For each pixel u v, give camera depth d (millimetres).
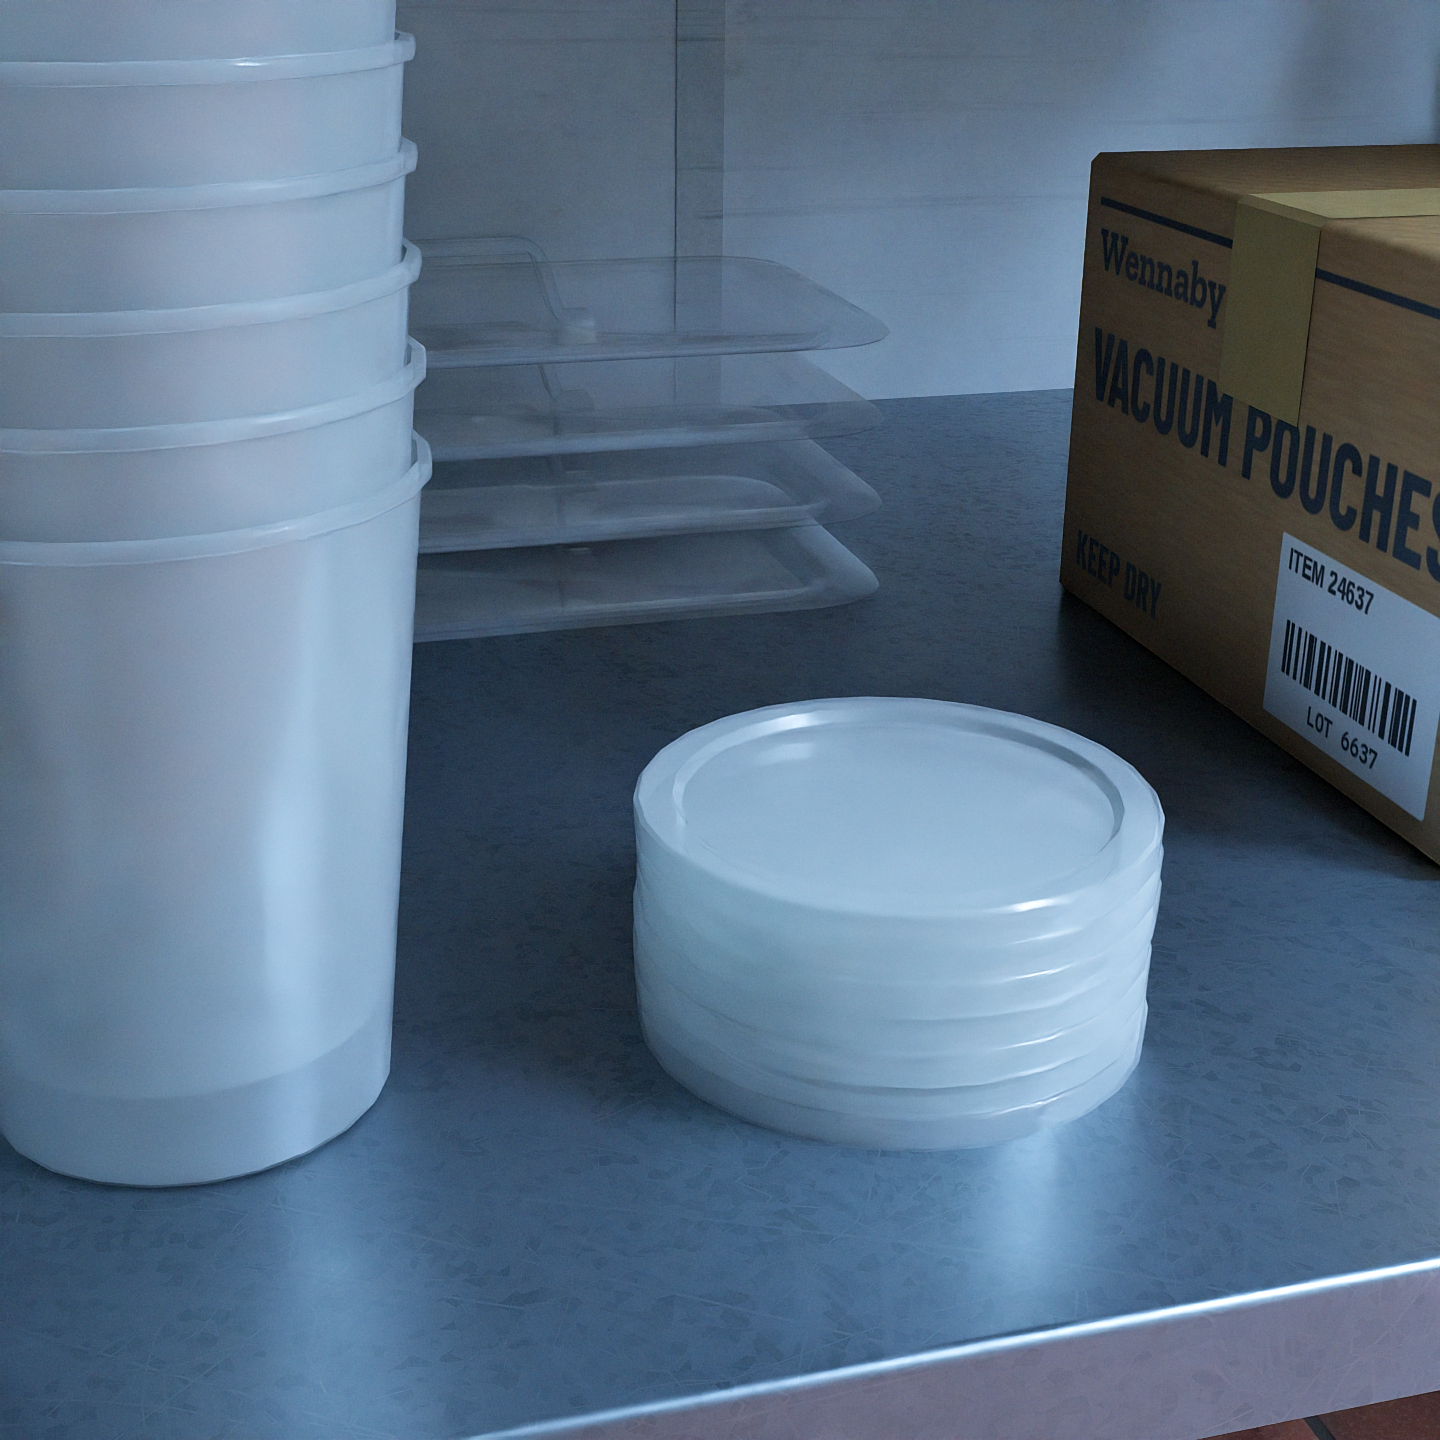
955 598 778
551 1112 456
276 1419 365
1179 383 684
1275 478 632
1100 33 1079
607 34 1010
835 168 1066
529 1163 438
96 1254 408
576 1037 485
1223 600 670
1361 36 1120
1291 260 612
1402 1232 420
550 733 653
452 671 702
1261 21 1101
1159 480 704
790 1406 378
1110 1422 402
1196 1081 471
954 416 1035
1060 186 1103
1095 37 1079
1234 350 648
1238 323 644
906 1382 383
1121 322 720
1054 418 1033
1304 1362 410
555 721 663
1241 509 654
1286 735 640
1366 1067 477
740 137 1047
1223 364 655
